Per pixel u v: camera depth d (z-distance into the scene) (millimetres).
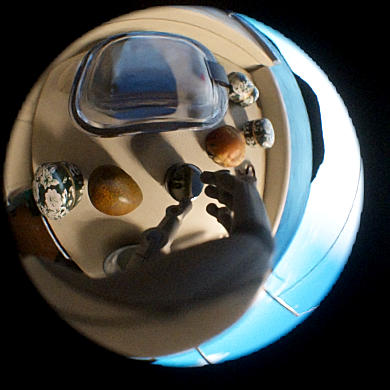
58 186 69
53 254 600
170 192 164
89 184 97
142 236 69
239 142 180
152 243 64
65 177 81
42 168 50
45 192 55
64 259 277
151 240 66
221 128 188
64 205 78
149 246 62
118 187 112
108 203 106
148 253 57
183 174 163
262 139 198
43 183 52
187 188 171
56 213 68
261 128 186
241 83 139
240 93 161
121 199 116
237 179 67
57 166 71
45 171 54
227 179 78
